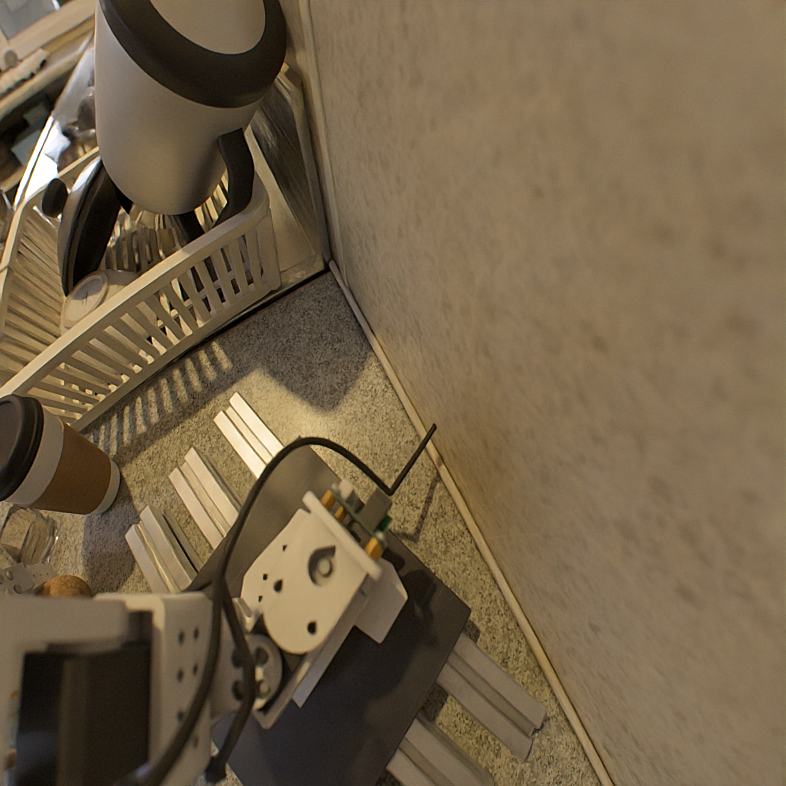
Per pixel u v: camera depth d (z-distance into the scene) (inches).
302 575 4.66
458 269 4.87
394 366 10.76
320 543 4.85
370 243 8.19
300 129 8.80
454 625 6.71
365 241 8.49
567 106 2.25
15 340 9.00
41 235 12.34
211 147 7.70
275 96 9.65
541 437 4.47
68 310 10.13
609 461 3.33
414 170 4.85
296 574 4.66
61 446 7.02
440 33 3.08
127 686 2.52
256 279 11.70
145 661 2.85
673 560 2.80
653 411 2.57
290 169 12.33
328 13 5.05
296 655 4.50
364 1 3.98
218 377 11.16
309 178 10.11
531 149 2.77
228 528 8.07
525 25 2.22
